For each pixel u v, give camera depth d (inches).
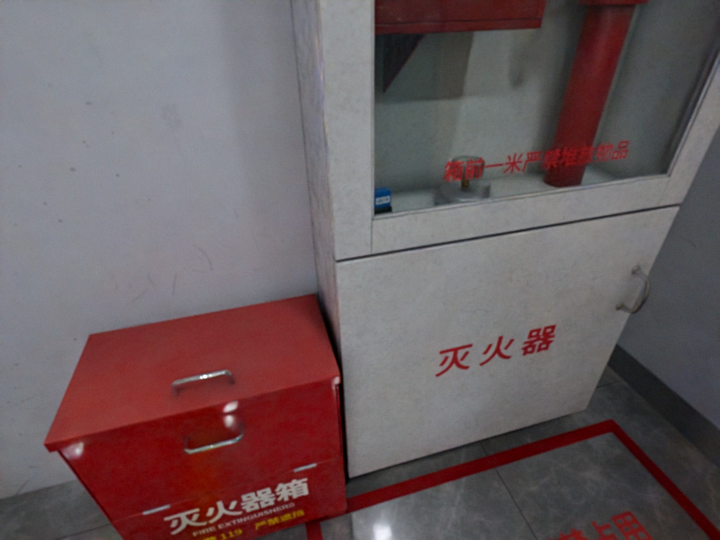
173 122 26.45
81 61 23.48
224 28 24.53
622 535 36.16
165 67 24.75
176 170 28.08
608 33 27.09
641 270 33.06
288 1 24.70
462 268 27.97
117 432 24.01
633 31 31.76
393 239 25.03
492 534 36.37
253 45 25.41
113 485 26.75
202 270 32.72
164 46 24.18
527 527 36.81
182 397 25.48
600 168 36.79
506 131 33.38
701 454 42.45
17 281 29.13
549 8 29.04
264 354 28.51
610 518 37.35
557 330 35.02
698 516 37.38
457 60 29.17
